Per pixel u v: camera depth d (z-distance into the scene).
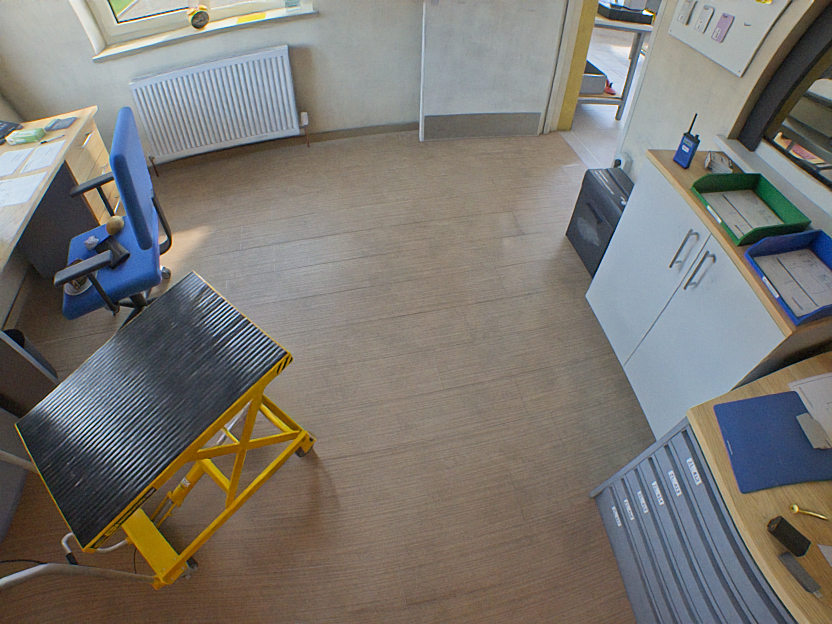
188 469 1.493
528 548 1.348
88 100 2.118
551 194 2.505
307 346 1.848
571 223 2.180
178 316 1.149
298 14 2.098
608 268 1.724
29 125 1.752
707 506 0.826
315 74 2.452
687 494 0.920
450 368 1.793
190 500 1.419
